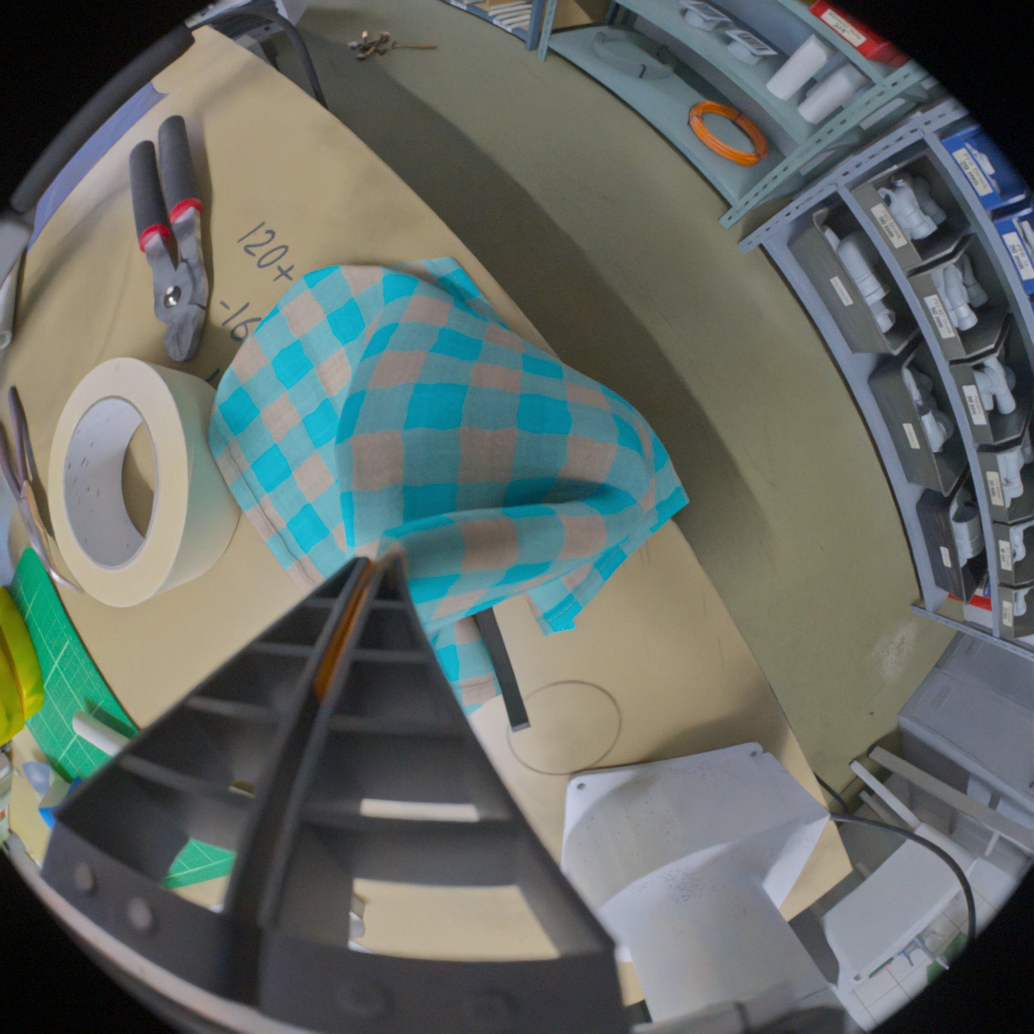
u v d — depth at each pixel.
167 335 0.171
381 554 0.101
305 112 0.163
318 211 0.177
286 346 0.174
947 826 0.864
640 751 0.232
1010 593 0.686
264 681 0.070
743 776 0.210
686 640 0.225
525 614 0.215
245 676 0.065
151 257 0.155
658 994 0.109
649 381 1.050
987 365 0.575
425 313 0.154
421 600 0.123
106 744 0.179
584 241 0.987
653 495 0.201
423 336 0.148
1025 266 0.254
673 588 0.220
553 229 0.976
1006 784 0.588
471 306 0.191
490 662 0.199
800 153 0.582
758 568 1.143
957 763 0.919
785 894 0.179
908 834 0.144
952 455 0.936
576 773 0.229
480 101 0.889
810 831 0.169
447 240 0.187
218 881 0.226
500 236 0.968
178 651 0.201
